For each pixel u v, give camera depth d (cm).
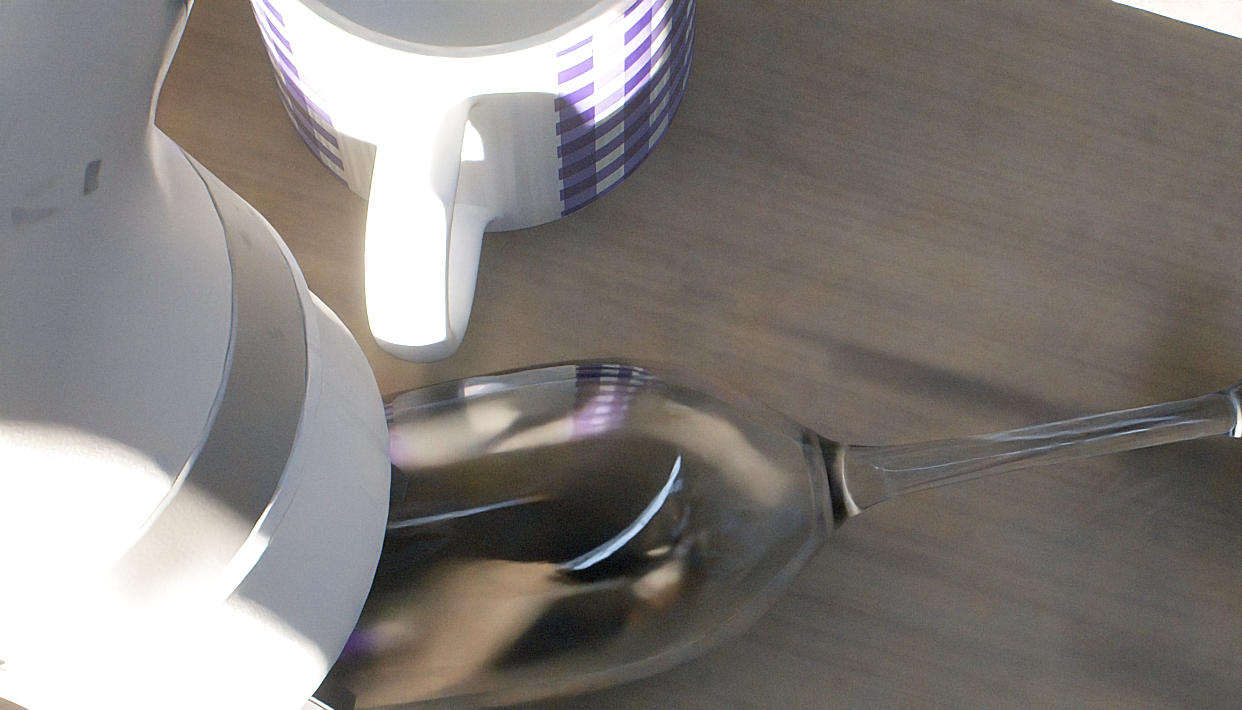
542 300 66.2
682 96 66.8
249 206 46.8
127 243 41.6
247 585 47.4
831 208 67.0
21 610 43.3
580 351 66.0
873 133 67.4
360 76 58.5
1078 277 67.1
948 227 67.1
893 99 67.6
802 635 65.2
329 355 49.5
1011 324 66.8
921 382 66.4
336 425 49.1
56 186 40.0
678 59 63.9
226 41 66.8
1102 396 66.6
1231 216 67.6
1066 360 66.7
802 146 67.2
